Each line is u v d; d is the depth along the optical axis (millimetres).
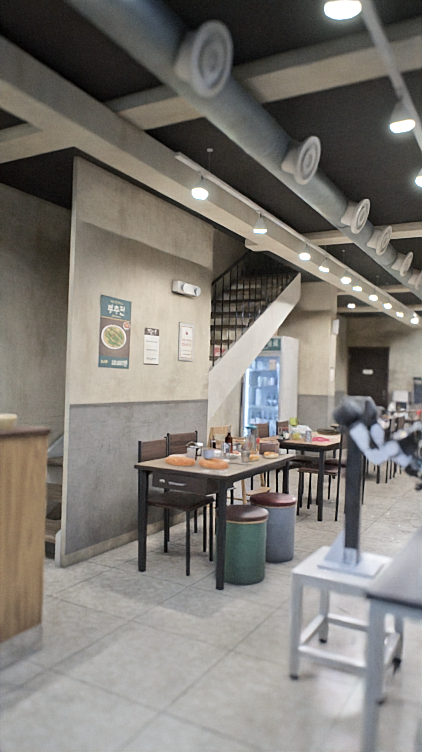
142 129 3179
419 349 12193
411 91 2819
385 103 2951
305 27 2333
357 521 2542
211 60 2161
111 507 4200
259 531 3626
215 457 4096
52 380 4936
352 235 4559
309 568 2524
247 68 2609
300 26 2328
